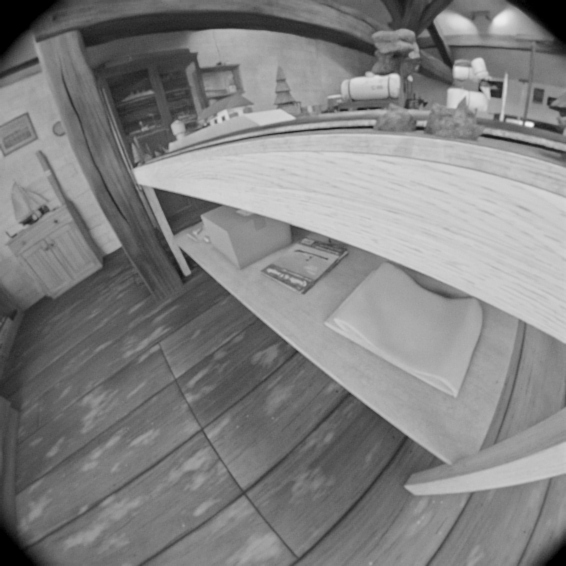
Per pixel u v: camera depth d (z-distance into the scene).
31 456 0.574
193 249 1.126
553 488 0.307
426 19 1.351
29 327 1.407
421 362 0.457
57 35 0.362
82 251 1.742
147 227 1.097
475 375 0.420
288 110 0.414
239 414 0.742
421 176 0.102
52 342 1.190
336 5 1.000
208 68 1.847
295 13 0.907
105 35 0.539
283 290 0.761
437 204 0.103
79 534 0.380
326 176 0.151
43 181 1.437
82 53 0.479
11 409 0.699
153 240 1.152
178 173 0.396
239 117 0.334
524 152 0.065
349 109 0.370
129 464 0.606
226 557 0.392
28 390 0.873
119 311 1.328
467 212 0.092
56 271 1.611
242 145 0.201
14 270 1.497
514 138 0.096
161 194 2.064
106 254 2.238
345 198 0.150
